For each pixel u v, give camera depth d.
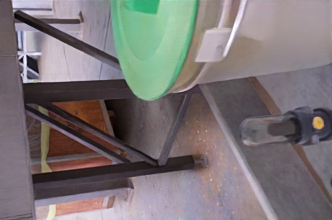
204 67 0.368
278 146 0.555
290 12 0.371
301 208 0.488
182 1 0.327
